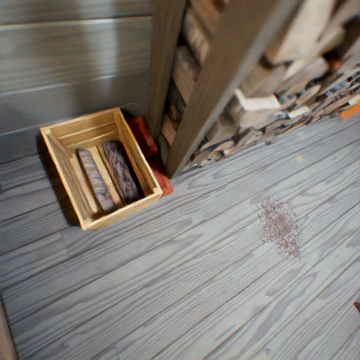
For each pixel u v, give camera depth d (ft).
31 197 2.505
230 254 2.958
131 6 1.484
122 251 2.588
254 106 1.265
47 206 2.521
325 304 3.112
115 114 2.311
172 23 1.299
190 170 2.952
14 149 2.397
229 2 0.811
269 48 0.912
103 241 2.570
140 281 2.536
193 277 2.720
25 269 2.268
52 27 1.380
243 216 3.210
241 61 0.875
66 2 1.284
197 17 1.354
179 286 2.638
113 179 2.806
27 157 2.636
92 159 2.679
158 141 3.075
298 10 0.711
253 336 2.689
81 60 1.708
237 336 2.636
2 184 2.466
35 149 2.582
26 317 2.146
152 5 1.546
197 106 1.372
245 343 2.636
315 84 1.612
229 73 0.970
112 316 2.346
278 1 0.644
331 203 3.791
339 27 0.968
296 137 4.095
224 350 2.545
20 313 2.141
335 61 1.333
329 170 4.051
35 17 1.285
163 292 2.566
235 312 2.723
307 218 3.533
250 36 0.785
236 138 2.057
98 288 2.395
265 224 3.271
